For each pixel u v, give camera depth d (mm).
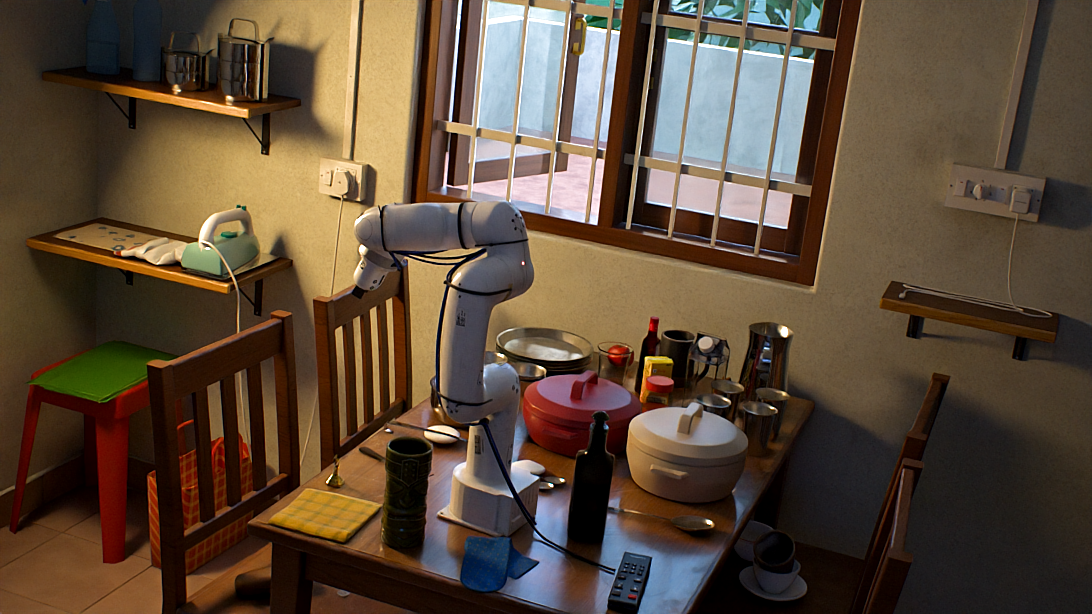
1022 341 2964
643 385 3003
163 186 3699
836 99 3022
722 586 2869
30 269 3593
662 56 3214
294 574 2322
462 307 2178
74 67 3568
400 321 3302
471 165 3406
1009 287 2875
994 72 2861
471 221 2258
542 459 2663
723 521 2485
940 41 2885
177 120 3633
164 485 2515
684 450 2505
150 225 3746
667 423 2592
